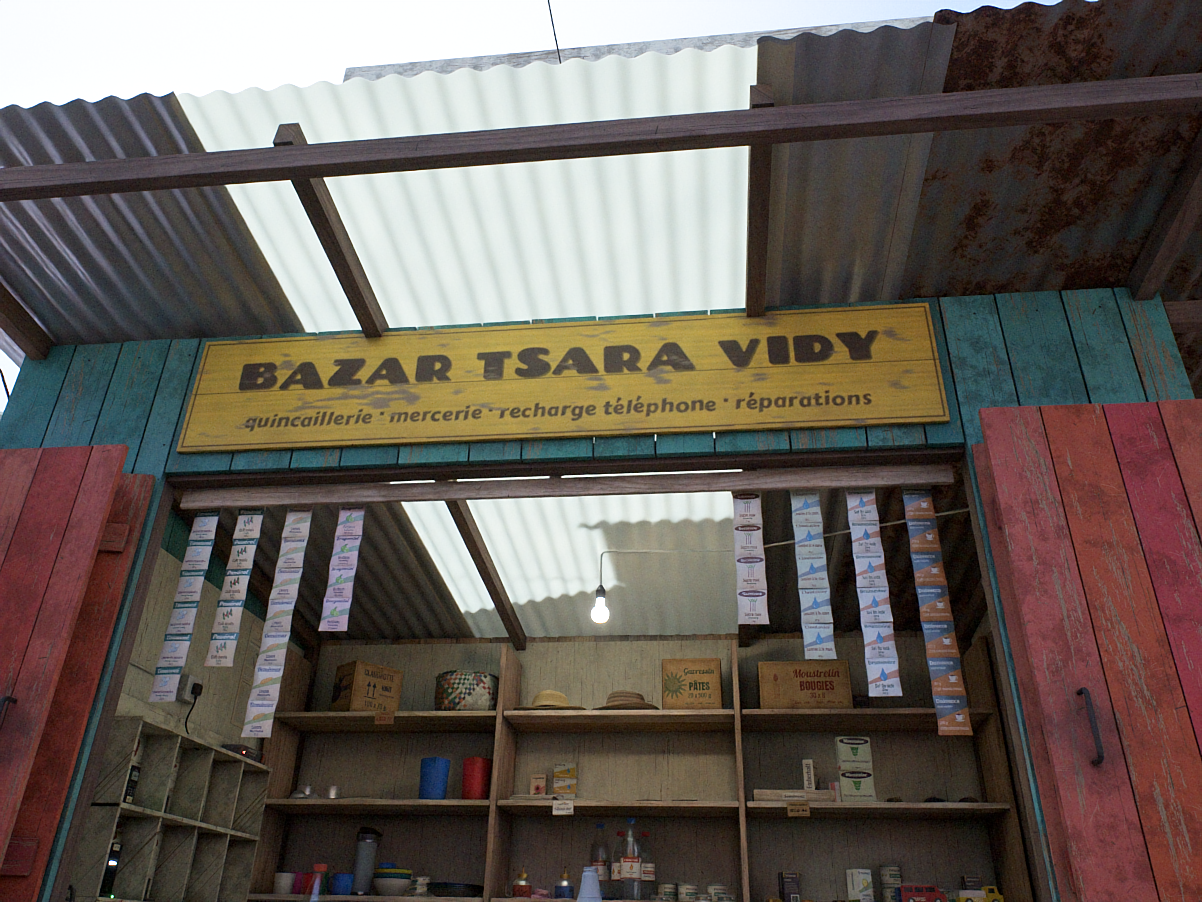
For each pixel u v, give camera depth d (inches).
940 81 72.61
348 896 134.62
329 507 129.81
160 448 92.69
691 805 135.02
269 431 91.31
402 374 92.73
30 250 91.50
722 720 144.49
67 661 80.63
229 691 139.46
